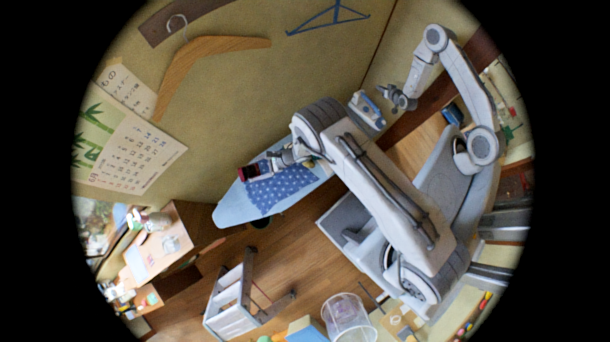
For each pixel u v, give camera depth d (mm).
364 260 283
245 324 675
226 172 925
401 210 173
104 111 165
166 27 155
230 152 780
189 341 1102
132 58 152
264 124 774
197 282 1365
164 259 619
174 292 884
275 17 307
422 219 166
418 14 347
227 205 817
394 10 419
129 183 383
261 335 1236
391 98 576
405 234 165
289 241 1507
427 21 341
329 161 255
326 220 1340
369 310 1317
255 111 643
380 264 279
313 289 1395
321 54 552
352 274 1429
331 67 670
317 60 575
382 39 613
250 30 308
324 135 237
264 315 773
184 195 777
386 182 201
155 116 294
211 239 840
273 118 779
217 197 1140
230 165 890
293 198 829
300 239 1513
